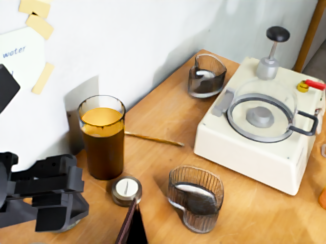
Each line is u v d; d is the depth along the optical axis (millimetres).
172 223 565
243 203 599
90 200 585
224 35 1050
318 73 2419
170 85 810
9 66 456
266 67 700
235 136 602
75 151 664
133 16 635
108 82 658
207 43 969
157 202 590
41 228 287
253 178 637
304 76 736
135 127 710
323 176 650
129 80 716
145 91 792
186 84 816
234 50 1186
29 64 482
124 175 625
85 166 634
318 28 2185
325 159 680
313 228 573
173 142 680
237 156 613
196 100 779
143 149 670
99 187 604
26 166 568
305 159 634
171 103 767
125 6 604
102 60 615
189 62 878
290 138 607
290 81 721
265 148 587
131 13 626
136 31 663
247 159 606
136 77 734
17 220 367
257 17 1241
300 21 1896
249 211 589
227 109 638
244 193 613
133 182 588
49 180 276
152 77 791
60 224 281
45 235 538
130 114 735
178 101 773
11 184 288
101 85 643
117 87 690
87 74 597
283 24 1605
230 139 600
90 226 553
